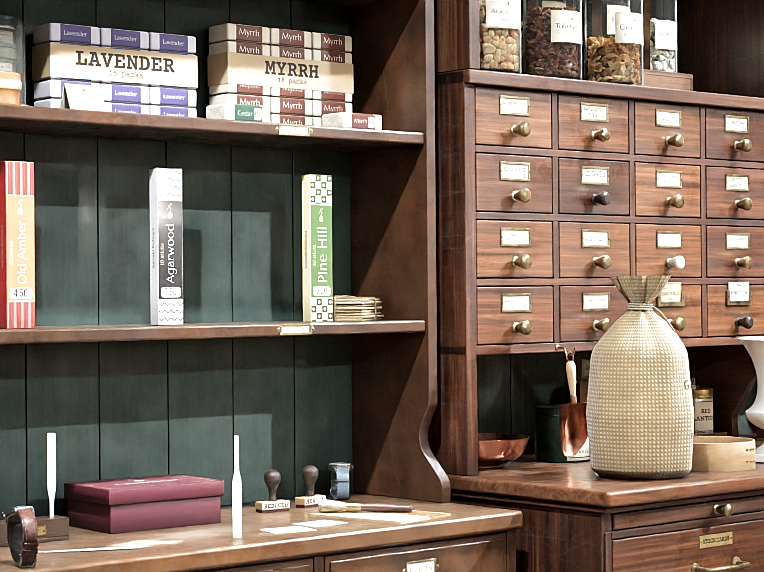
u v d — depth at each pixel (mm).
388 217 3106
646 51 3545
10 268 2572
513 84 3109
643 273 3343
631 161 3325
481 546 2855
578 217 3232
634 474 2958
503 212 3215
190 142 2950
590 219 3252
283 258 3084
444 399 3091
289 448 3088
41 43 2744
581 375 3550
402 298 3080
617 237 3298
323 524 2740
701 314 3452
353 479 3179
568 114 3217
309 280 2912
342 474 3058
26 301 2587
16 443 2750
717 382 3677
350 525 2735
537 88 3148
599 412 2985
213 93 2953
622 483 2916
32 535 2329
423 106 3039
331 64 3057
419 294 3048
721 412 3670
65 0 2812
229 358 3008
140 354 2896
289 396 3089
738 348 3637
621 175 3306
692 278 3433
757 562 3074
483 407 3378
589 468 3165
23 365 2759
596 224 3262
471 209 3060
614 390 2968
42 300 2781
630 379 2957
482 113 3080
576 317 3226
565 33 3208
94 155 2843
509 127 3122
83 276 2828
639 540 2881
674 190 3402
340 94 3070
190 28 2964
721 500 3013
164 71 2837
